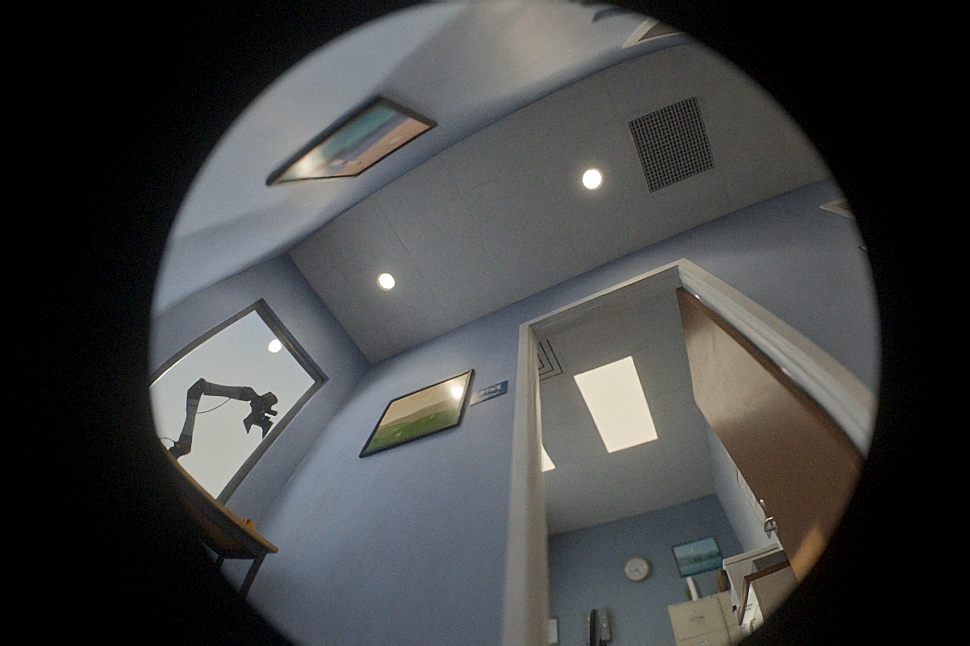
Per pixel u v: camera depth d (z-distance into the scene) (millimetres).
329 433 2185
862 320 925
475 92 1220
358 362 2918
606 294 2009
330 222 2393
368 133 1036
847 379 793
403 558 1034
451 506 1145
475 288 2649
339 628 880
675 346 2859
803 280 1256
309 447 2126
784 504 1271
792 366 1014
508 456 1230
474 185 2243
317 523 1392
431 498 1223
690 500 4033
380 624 851
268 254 2094
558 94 1921
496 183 2232
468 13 585
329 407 2423
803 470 1043
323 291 2706
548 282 2599
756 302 1296
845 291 1074
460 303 2723
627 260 2342
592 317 2088
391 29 516
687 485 3883
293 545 1326
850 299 1029
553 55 1162
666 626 2989
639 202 2254
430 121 1254
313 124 760
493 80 1171
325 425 2325
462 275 2595
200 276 1413
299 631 906
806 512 1065
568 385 3130
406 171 2145
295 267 2564
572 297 2229
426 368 2359
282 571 1205
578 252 2465
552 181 2211
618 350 2904
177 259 953
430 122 1264
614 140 2051
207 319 1722
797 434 1036
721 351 1556
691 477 3800
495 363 1926
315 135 834
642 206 2267
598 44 1219
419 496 1262
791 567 1314
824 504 913
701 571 3270
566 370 3031
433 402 1846
